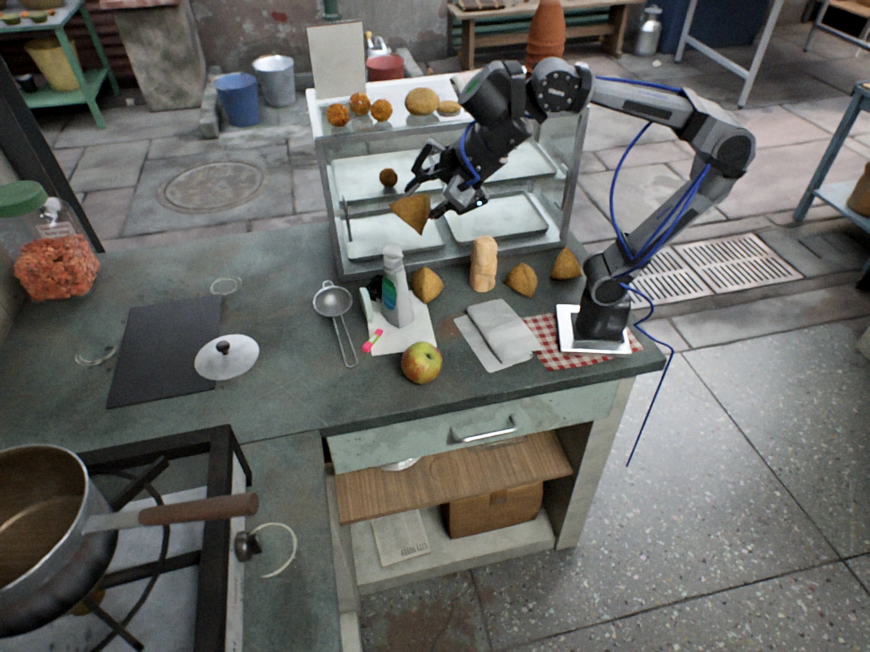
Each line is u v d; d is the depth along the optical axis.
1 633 0.565
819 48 4.715
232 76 3.787
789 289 2.465
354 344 1.076
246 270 1.255
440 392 0.983
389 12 4.403
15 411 0.974
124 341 1.092
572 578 1.574
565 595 1.541
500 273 1.227
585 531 1.673
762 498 1.740
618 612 1.507
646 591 1.545
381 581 1.519
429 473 1.364
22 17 3.476
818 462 1.830
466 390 0.986
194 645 0.632
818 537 1.647
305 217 2.984
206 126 3.633
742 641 1.451
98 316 1.151
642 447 1.884
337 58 1.029
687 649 1.440
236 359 0.869
